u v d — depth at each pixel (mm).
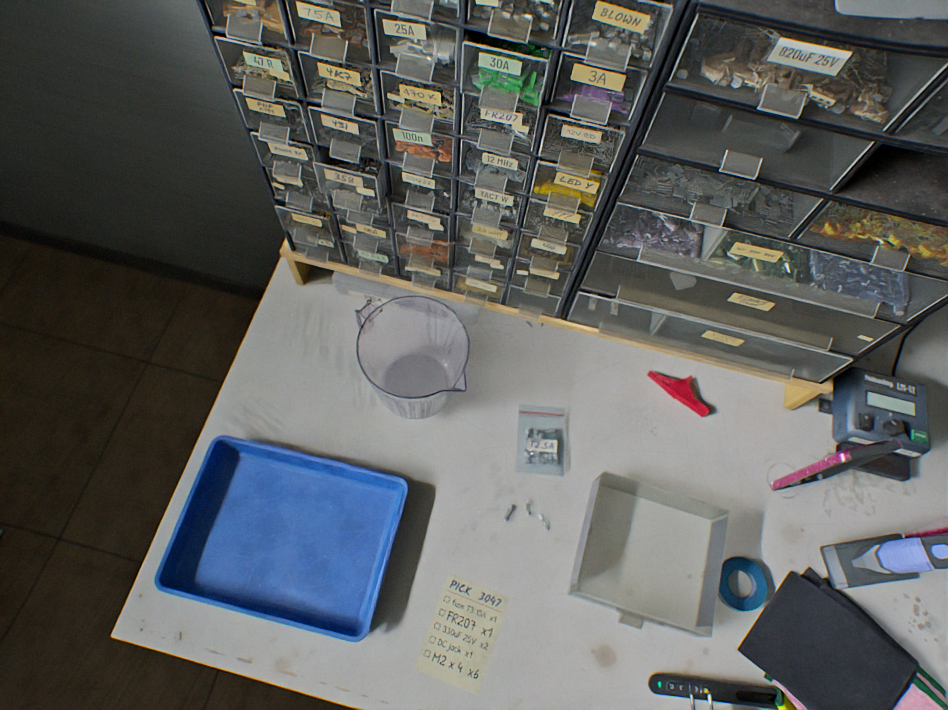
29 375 1562
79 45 984
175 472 1487
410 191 613
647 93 438
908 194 481
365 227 683
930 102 417
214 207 1322
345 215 670
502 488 760
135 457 1496
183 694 1305
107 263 1700
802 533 758
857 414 777
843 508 773
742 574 736
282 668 671
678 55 439
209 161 1176
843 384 807
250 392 792
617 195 538
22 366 1571
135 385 1568
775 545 751
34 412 1526
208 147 1138
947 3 377
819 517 767
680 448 793
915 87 401
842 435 785
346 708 1312
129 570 1395
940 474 798
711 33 429
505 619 702
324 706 1311
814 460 796
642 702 676
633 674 687
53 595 1367
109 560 1401
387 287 863
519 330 848
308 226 711
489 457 775
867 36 366
